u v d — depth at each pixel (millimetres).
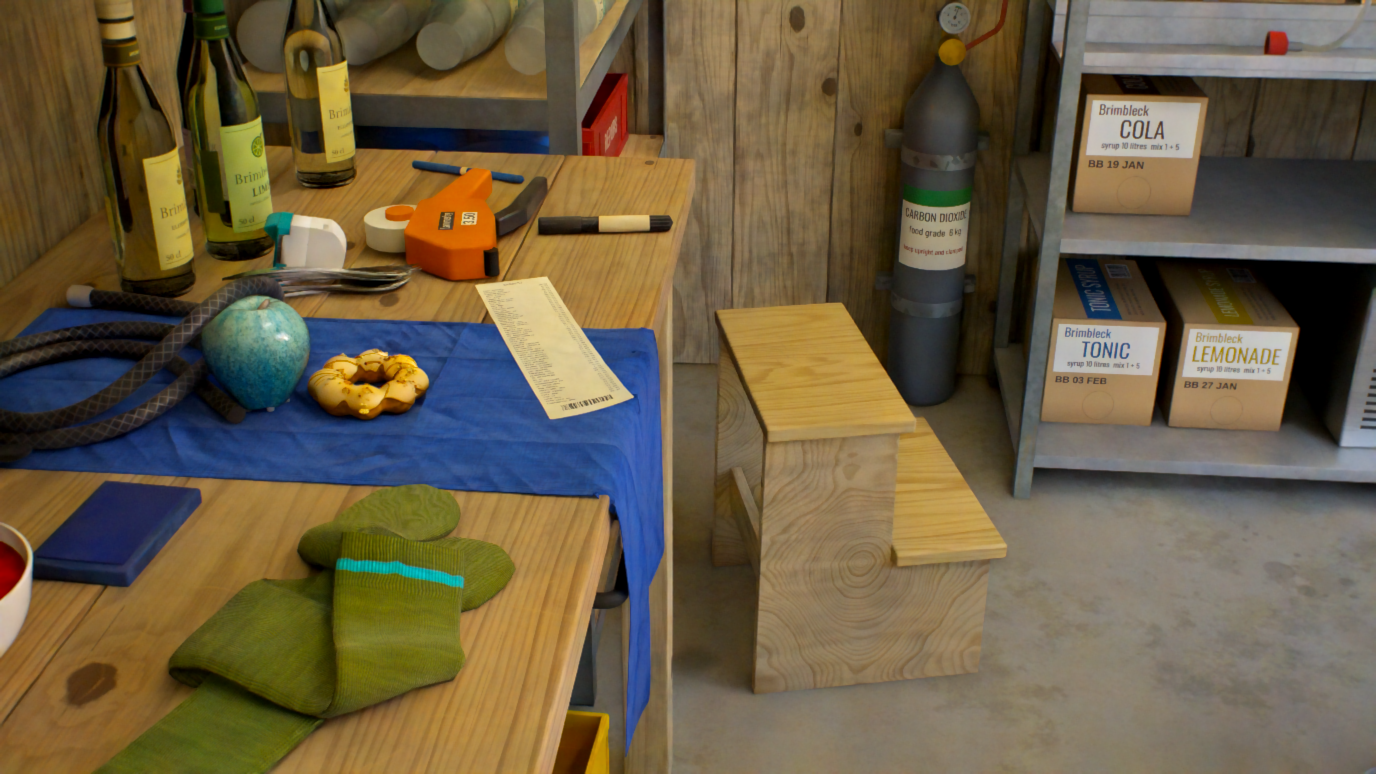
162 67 1724
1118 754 2093
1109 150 2547
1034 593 2443
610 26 2116
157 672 862
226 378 1114
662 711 1957
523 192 1527
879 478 2074
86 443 1095
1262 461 2653
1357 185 2736
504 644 887
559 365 1222
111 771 773
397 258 1434
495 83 1845
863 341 2238
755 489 2452
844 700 2196
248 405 1135
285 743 797
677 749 2098
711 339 3174
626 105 2827
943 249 2874
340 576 875
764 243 3068
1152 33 2480
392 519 995
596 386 1185
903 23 2849
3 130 1390
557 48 1756
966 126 2777
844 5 2844
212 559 967
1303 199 2667
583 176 1653
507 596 931
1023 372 2969
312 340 1265
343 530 912
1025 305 3079
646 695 1189
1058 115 2397
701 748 2100
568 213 1547
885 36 2863
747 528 2307
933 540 2144
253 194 1404
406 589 884
